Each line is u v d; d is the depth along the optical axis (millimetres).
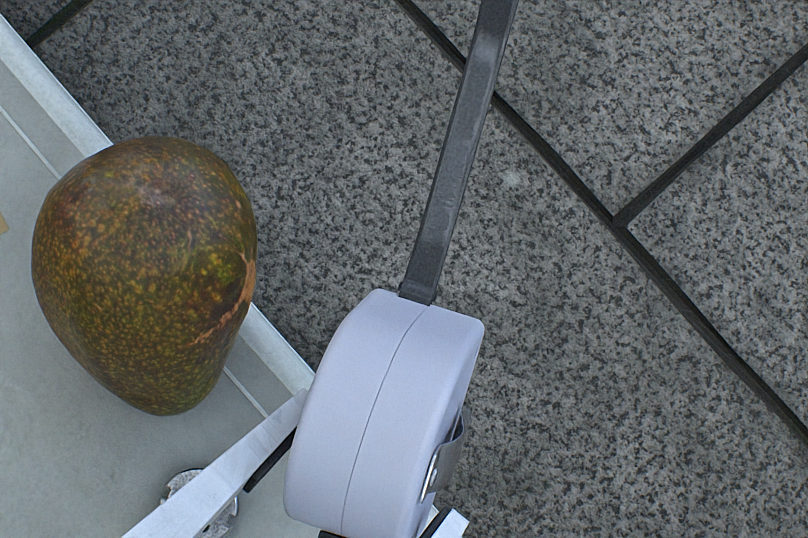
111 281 407
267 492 475
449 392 334
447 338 350
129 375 429
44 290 423
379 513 333
